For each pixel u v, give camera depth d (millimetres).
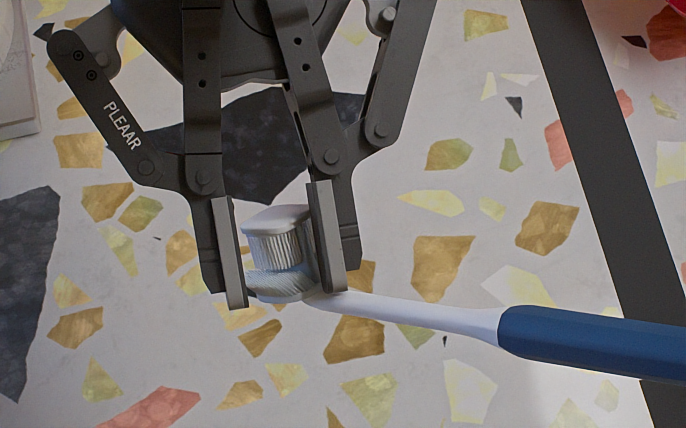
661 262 804
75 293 812
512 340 464
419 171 837
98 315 805
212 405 779
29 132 856
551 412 768
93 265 819
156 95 868
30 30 894
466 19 883
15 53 866
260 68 487
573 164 835
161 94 868
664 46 868
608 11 881
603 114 848
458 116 852
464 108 854
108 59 481
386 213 826
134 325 801
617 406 768
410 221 823
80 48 479
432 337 791
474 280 805
